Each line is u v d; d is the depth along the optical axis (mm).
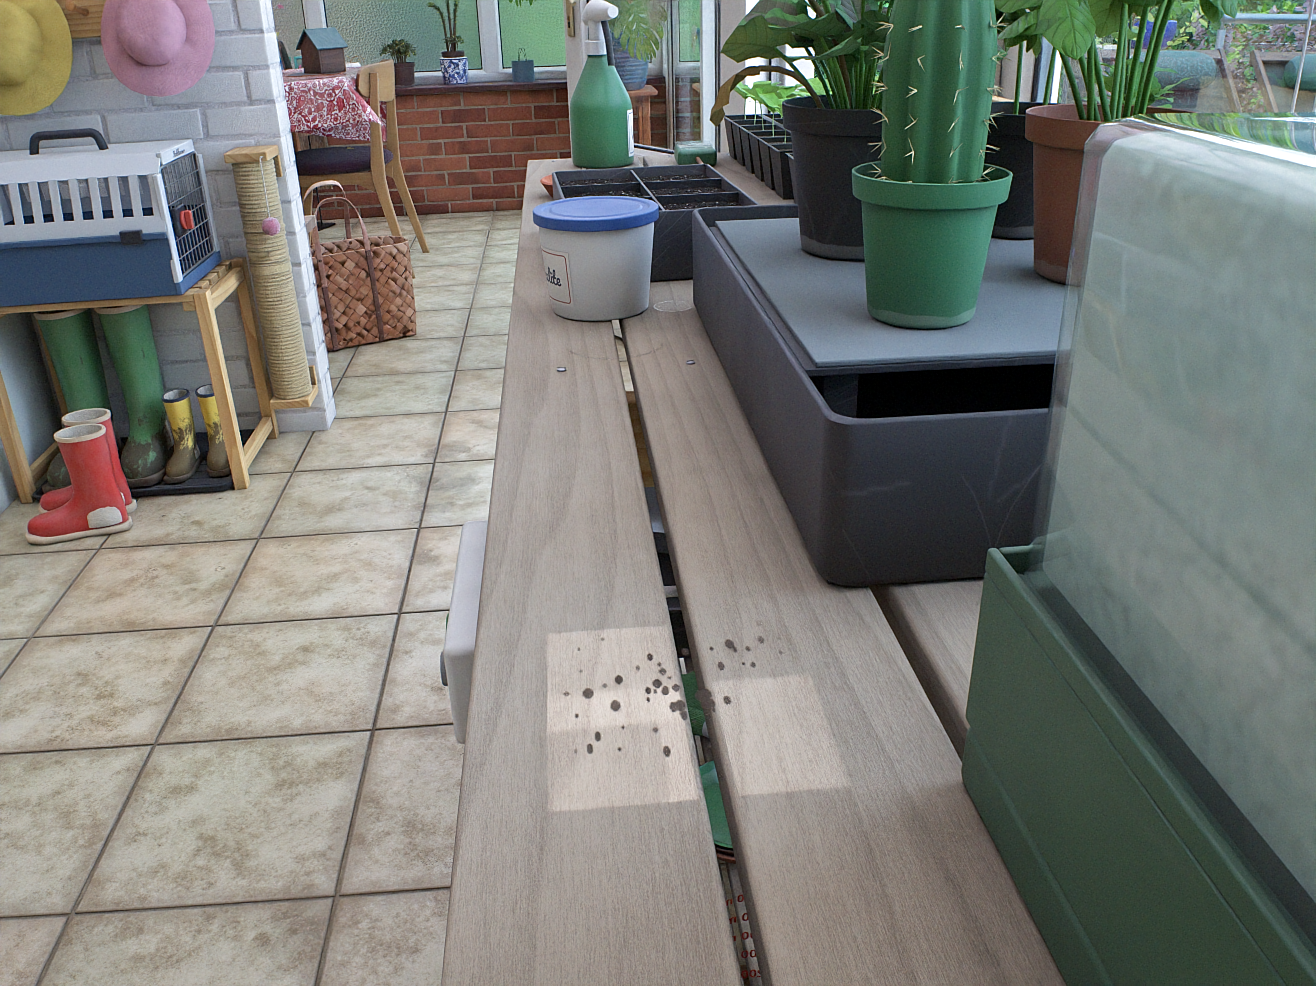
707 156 1315
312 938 1237
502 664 362
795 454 429
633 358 653
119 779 1497
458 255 4415
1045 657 239
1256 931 164
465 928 260
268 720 1618
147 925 1255
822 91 1224
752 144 1227
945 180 454
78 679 1723
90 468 2120
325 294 3176
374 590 1965
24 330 2446
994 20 443
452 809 1434
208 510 2287
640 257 715
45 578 2033
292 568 2047
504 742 325
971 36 433
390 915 1267
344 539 2151
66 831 1402
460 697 429
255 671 1737
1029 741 251
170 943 1230
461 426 2688
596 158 1324
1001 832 271
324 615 1890
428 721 1609
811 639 371
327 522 2222
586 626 382
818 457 389
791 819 291
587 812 296
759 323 491
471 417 2742
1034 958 246
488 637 377
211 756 1542
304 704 1654
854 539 388
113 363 2424
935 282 469
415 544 2131
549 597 401
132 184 2063
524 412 575
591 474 500
